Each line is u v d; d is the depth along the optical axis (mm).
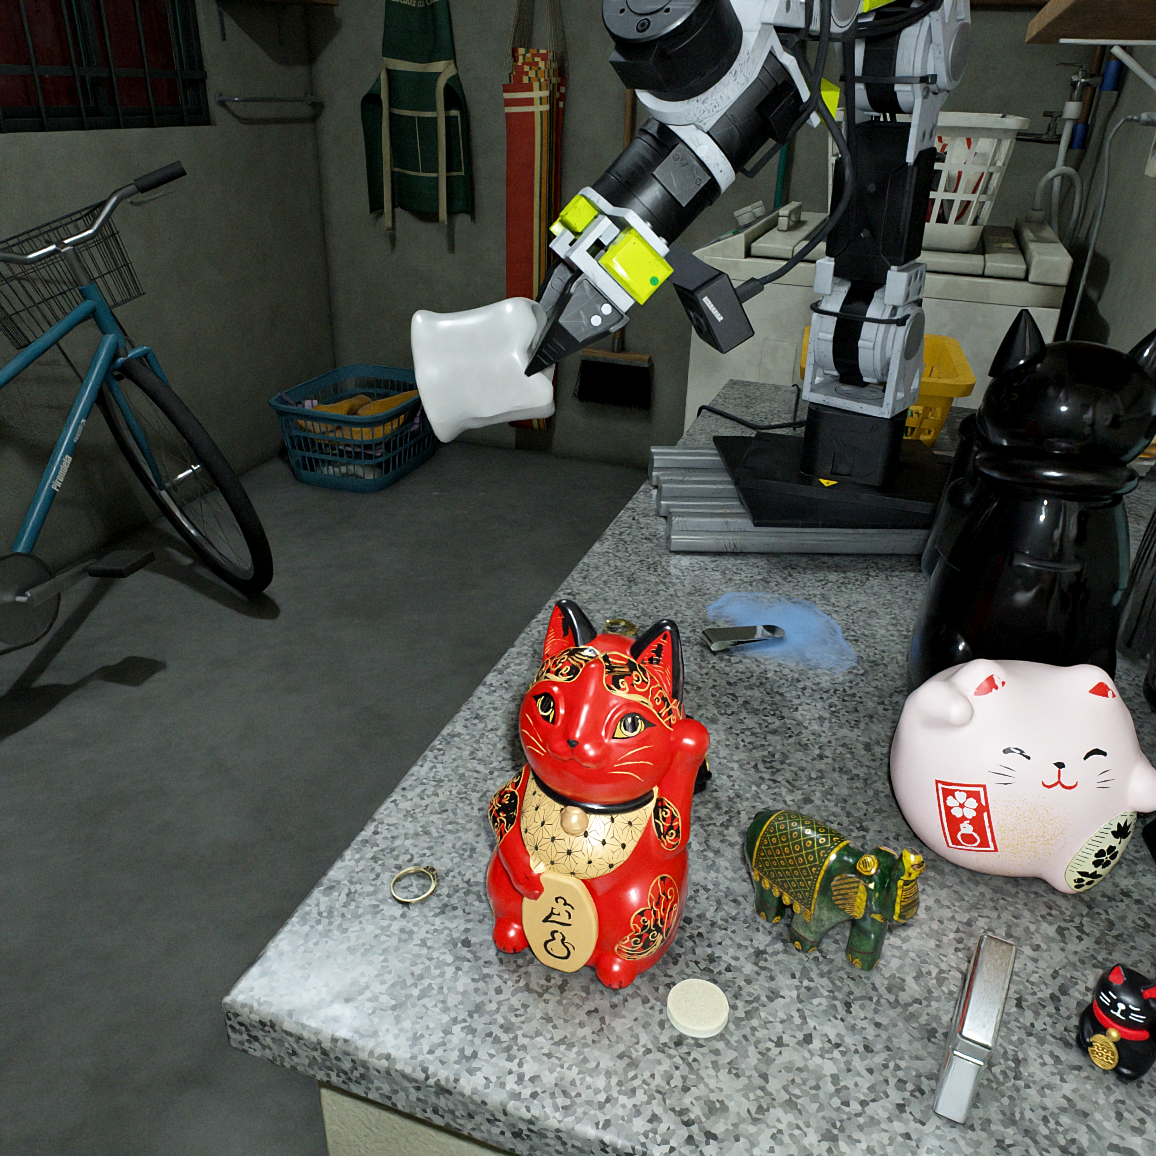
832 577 755
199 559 2650
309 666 2191
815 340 778
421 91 3003
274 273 3188
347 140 3242
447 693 2113
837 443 804
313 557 2684
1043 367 497
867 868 387
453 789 515
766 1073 373
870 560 785
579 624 390
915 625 581
